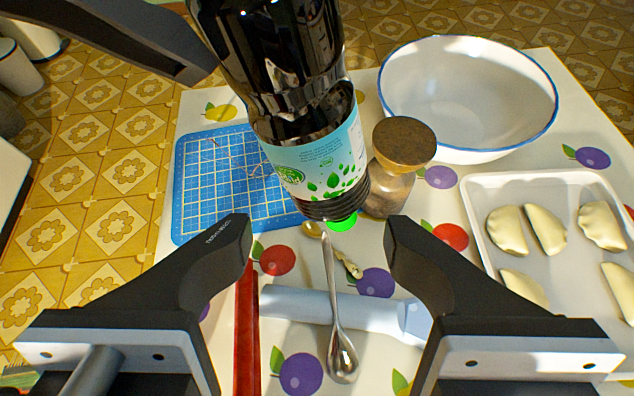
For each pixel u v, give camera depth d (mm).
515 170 478
